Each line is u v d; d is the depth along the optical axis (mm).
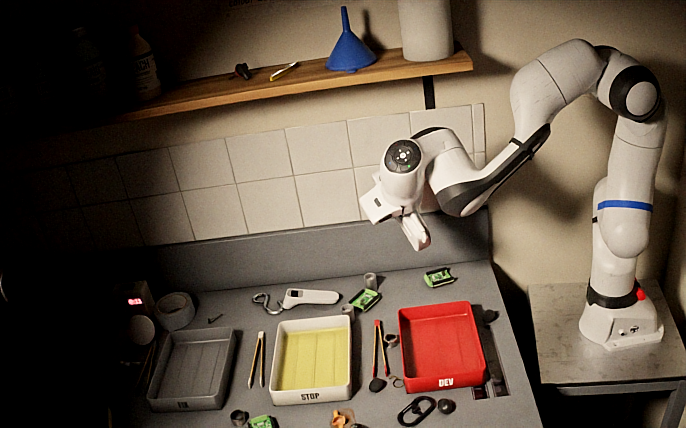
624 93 1004
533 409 1132
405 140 1092
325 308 1521
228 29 1308
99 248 1609
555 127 1422
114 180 1500
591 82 1050
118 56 1337
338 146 1451
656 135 1105
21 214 1555
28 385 1659
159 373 1346
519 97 1067
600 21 1282
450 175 1097
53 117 1285
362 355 1351
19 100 1298
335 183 1502
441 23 1165
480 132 1427
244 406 1261
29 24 1288
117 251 1609
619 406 1947
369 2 1277
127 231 1580
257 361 1383
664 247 1601
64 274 1638
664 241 1591
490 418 1134
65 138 1444
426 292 1516
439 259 1597
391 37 1317
